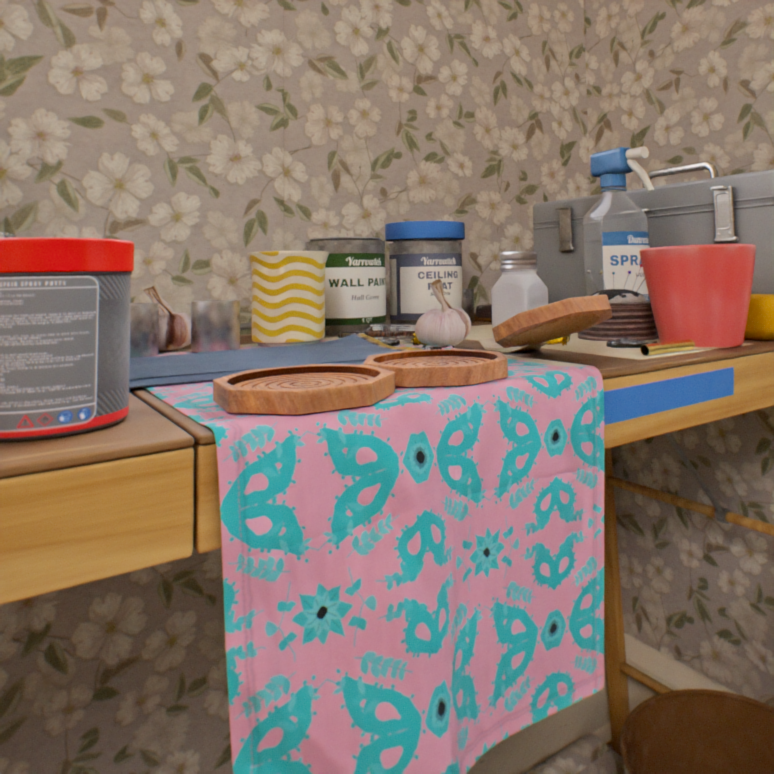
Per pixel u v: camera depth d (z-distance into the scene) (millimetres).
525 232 1249
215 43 926
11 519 269
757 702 877
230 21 941
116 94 846
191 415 358
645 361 539
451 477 383
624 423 493
